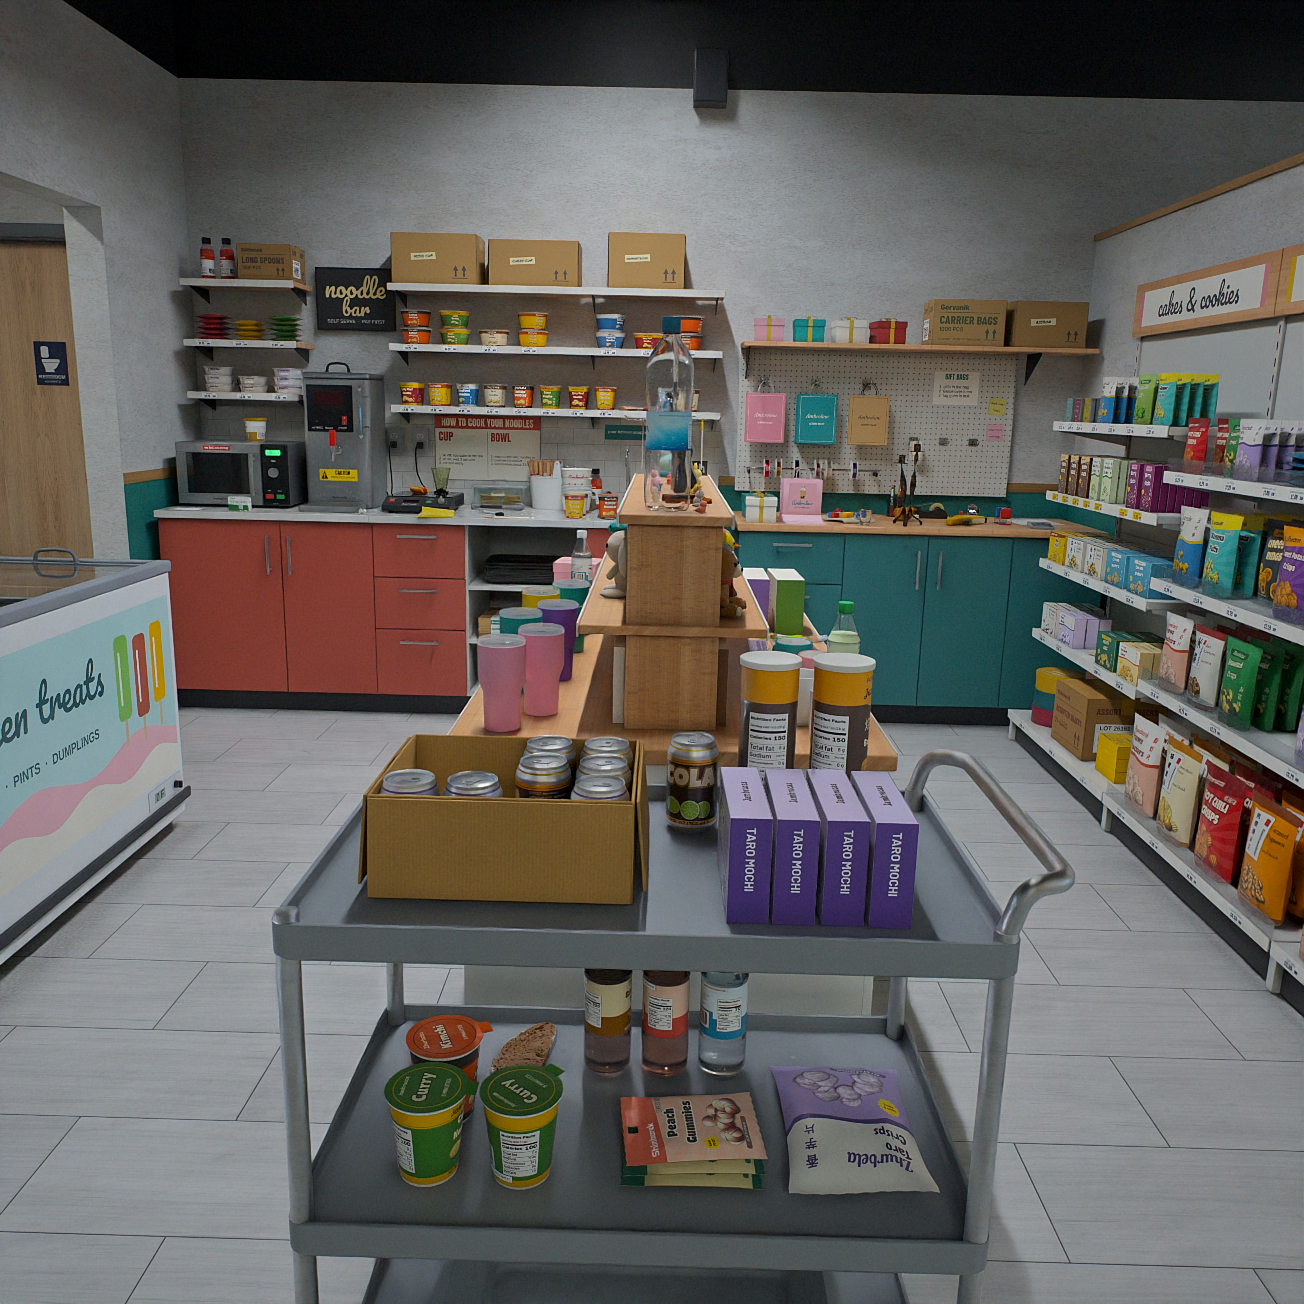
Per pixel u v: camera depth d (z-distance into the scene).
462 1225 1.200
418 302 5.104
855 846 1.140
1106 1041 2.477
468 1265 1.459
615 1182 1.272
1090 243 5.009
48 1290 1.722
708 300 5.029
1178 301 3.980
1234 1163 2.080
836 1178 1.249
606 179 4.976
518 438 5.205
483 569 4.842
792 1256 1.166
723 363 5.146
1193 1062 2.403
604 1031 1.447
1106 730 4.004
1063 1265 1.821
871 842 1.154
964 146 4.926
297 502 4.979
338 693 4.932
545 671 2.062
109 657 3.043
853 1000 2.019
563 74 4.882
